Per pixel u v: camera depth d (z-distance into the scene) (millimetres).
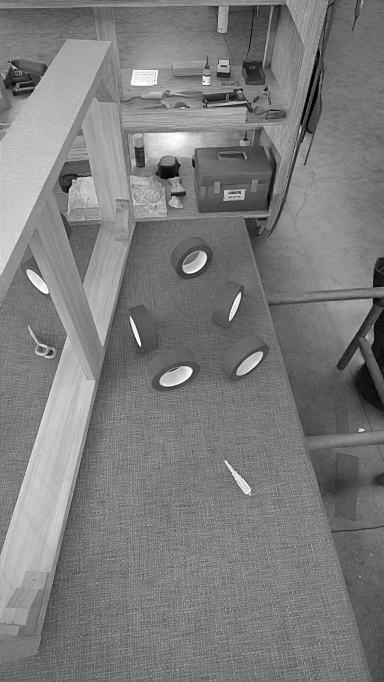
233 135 3307
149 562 736
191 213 2367
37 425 886
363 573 1501
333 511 1626
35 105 700
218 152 2268
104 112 975
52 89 736
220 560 740
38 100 711
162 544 753
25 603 630
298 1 1542
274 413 912
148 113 1831
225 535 764
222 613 693
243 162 2234
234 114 1874
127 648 663
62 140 636
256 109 1938
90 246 1222
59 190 2474
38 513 758
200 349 1010
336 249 2529
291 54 1937
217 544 755
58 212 636
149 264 1181
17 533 737
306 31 1627
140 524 773
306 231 2625
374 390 1839
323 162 3098
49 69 785
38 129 654
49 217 602
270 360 994
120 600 701
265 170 2193
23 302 1089
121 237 1190
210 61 4151
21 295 1103
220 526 773
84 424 862
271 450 862
